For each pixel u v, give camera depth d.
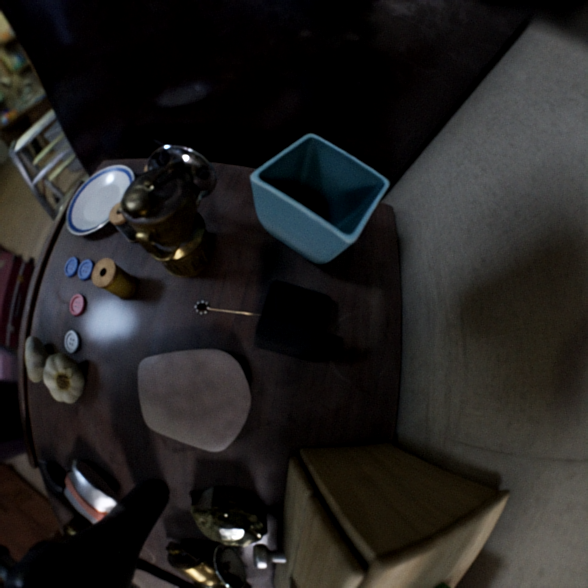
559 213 0.066
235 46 0.115
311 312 0.176
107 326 0.158
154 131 0.213
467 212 0.159
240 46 0.116
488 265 0.135
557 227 0.070
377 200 0.151
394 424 0.197
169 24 0.062
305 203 0.228
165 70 0.125
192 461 0.145
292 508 0.118
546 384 0.069
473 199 0.151
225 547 0.111
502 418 0.094
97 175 0.176
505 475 0.068
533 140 0.071
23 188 0.701
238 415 0.153
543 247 0.084
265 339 0.129
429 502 0.074
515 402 0.089
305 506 0.101
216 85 0.162
